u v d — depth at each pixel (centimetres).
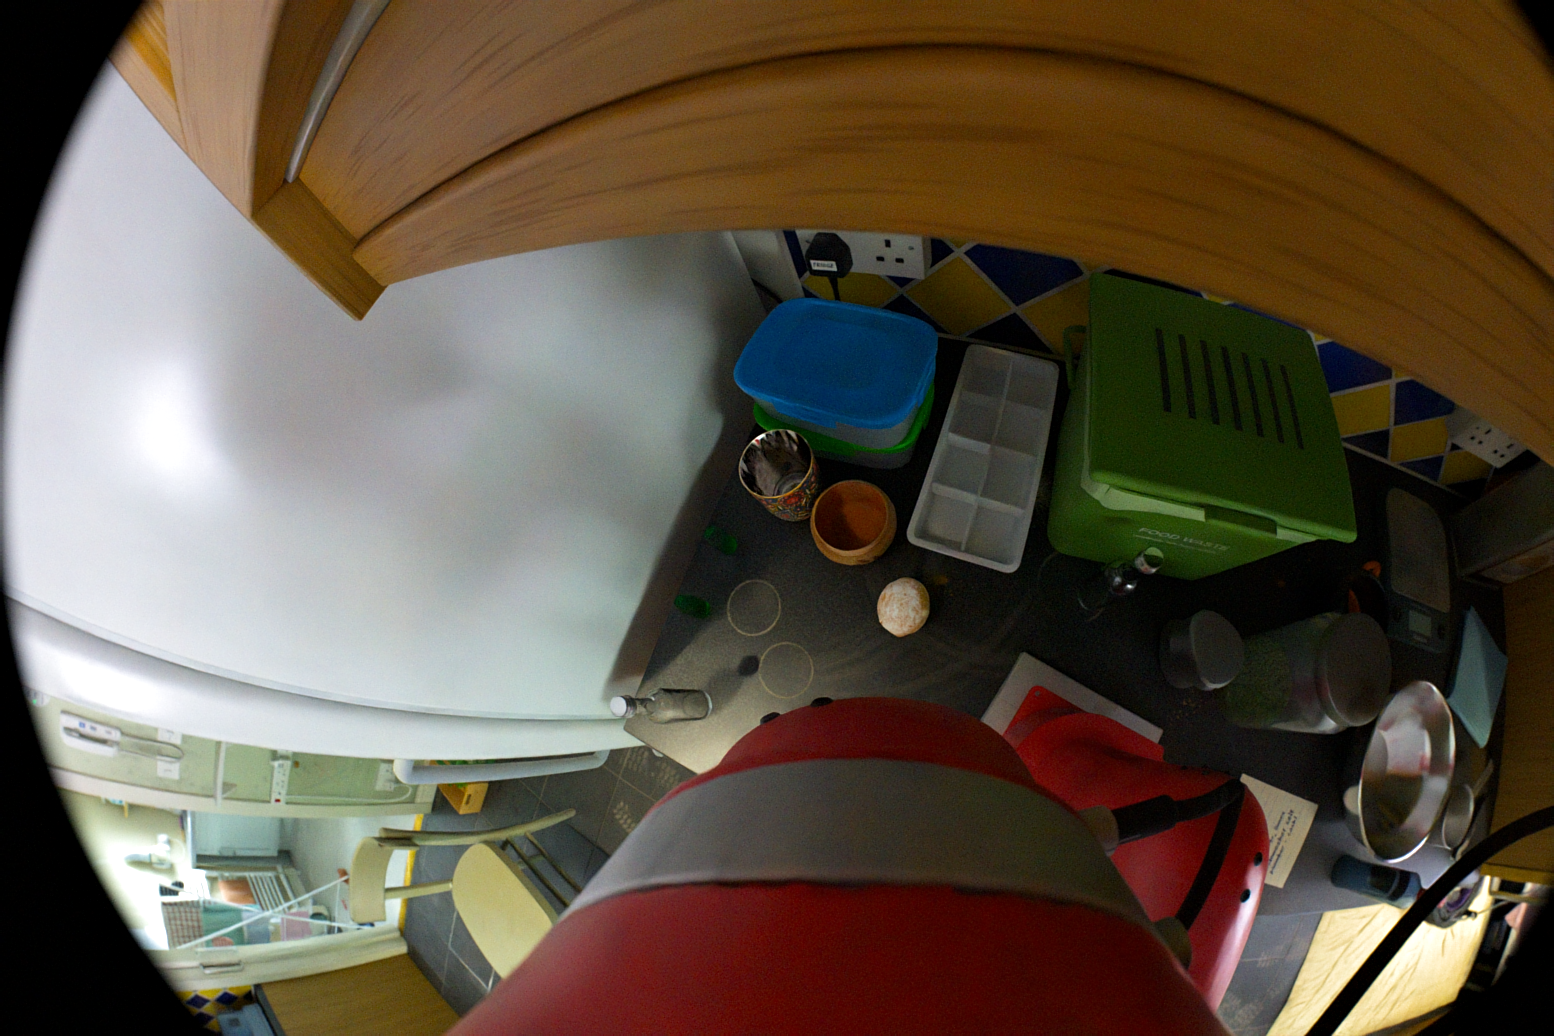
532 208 6.3
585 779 122.8
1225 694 29.9
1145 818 5.8
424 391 22.8
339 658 18.0
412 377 21.7
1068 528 36.6
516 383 30.1
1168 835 10.8
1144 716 33.8
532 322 29.9
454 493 26.7
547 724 39.3
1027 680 37.2
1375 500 33.6
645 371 43.8
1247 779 27.1
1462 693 17.1
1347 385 31.4
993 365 53.8
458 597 27.9
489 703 31.2
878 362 42.2
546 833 114.5
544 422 33.6
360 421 18.7
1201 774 12.4
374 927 80.3
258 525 12.7
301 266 8.4
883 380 41.1
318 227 8.5
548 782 123.7
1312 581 33.3
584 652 43.1
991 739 7.9
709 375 54.5
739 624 46.7
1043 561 43.0
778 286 61.5
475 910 65.6
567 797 120.4
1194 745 30.9
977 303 50.5
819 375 42.9
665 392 47.7
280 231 7.1
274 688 13.4
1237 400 24.0
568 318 33.1
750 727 41.5
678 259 43.4
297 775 67.0
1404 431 29.3
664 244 40.8
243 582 11.6
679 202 5.6
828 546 42.8
